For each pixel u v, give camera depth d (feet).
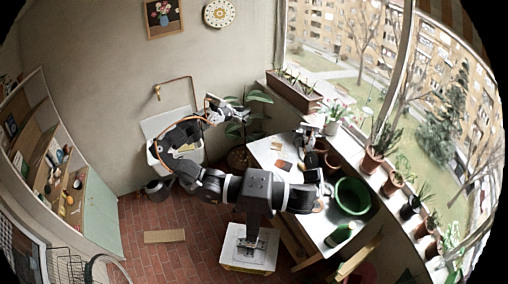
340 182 3.106
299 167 3.729
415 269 1.589
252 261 3.290
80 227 2.778
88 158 4.395
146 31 3.215
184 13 3.338
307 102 3.863
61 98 2.821
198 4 3.308
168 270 4.229
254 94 4.455
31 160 1.906
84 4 1.701
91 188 4.020
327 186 3.353
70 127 3.464
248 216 2.261
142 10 2.779
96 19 2.236
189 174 1.862
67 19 1.627
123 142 4.826
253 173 1.921
